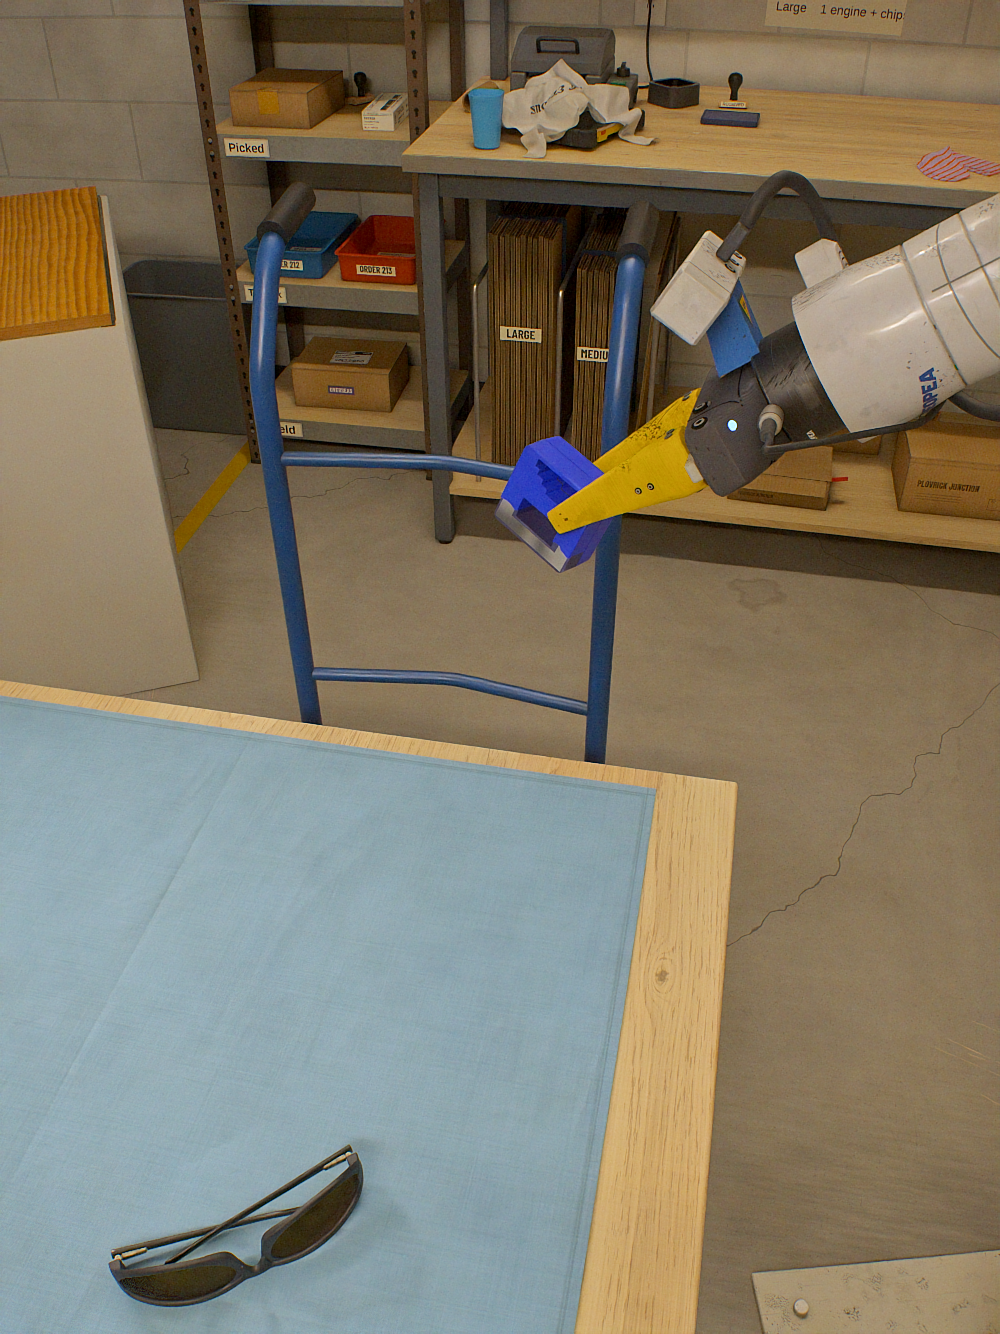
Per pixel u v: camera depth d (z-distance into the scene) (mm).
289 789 885
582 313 2410
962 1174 1516
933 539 2457
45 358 1849
